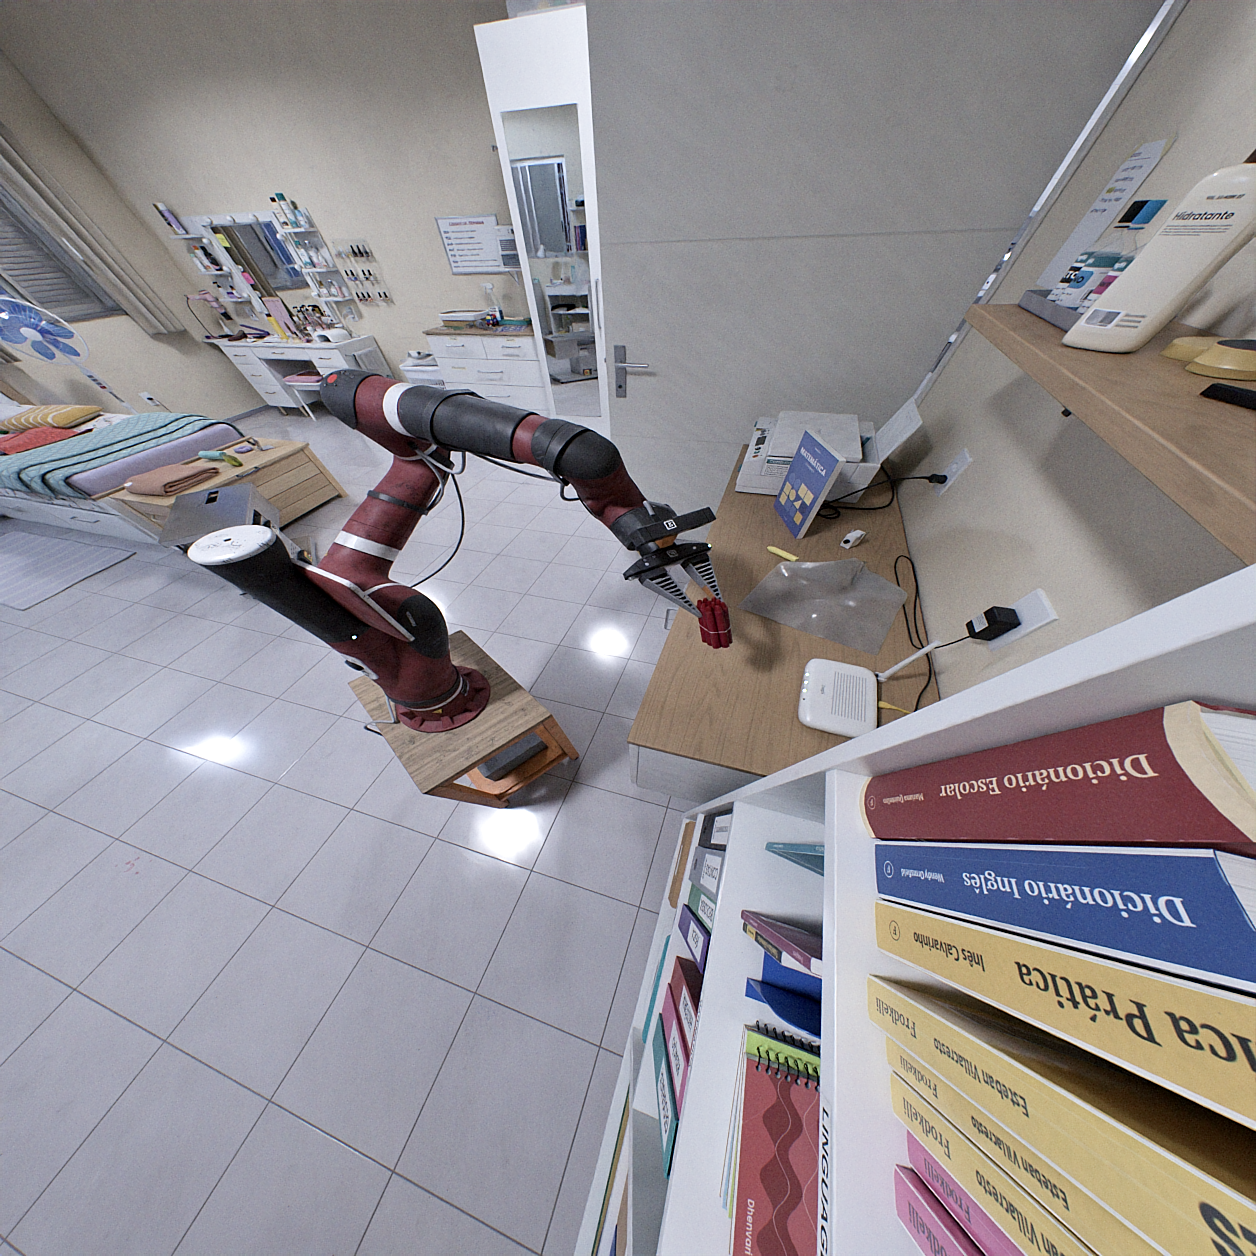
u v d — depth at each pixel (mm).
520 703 896
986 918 163
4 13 2246
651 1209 442
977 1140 140
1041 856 149
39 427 2376
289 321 3402
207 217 2860
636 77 905
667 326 1326
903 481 1211
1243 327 423
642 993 887
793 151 942
